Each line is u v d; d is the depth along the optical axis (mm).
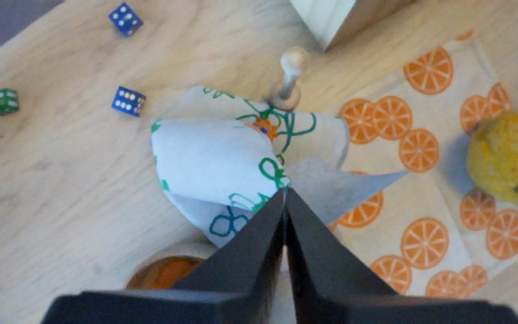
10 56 263
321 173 212
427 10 260
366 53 261
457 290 262
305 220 101
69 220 264
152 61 262
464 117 260
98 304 51
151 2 261
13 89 263
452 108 260
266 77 262
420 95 260
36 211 264
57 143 263
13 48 263
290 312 264
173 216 264
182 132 208
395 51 261
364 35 261
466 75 259
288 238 111
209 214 253
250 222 100
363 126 260
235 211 253
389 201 261
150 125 263
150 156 263
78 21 262
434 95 260
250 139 160
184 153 194
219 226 250
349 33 243
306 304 84
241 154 152
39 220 264
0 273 265
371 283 73
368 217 261
